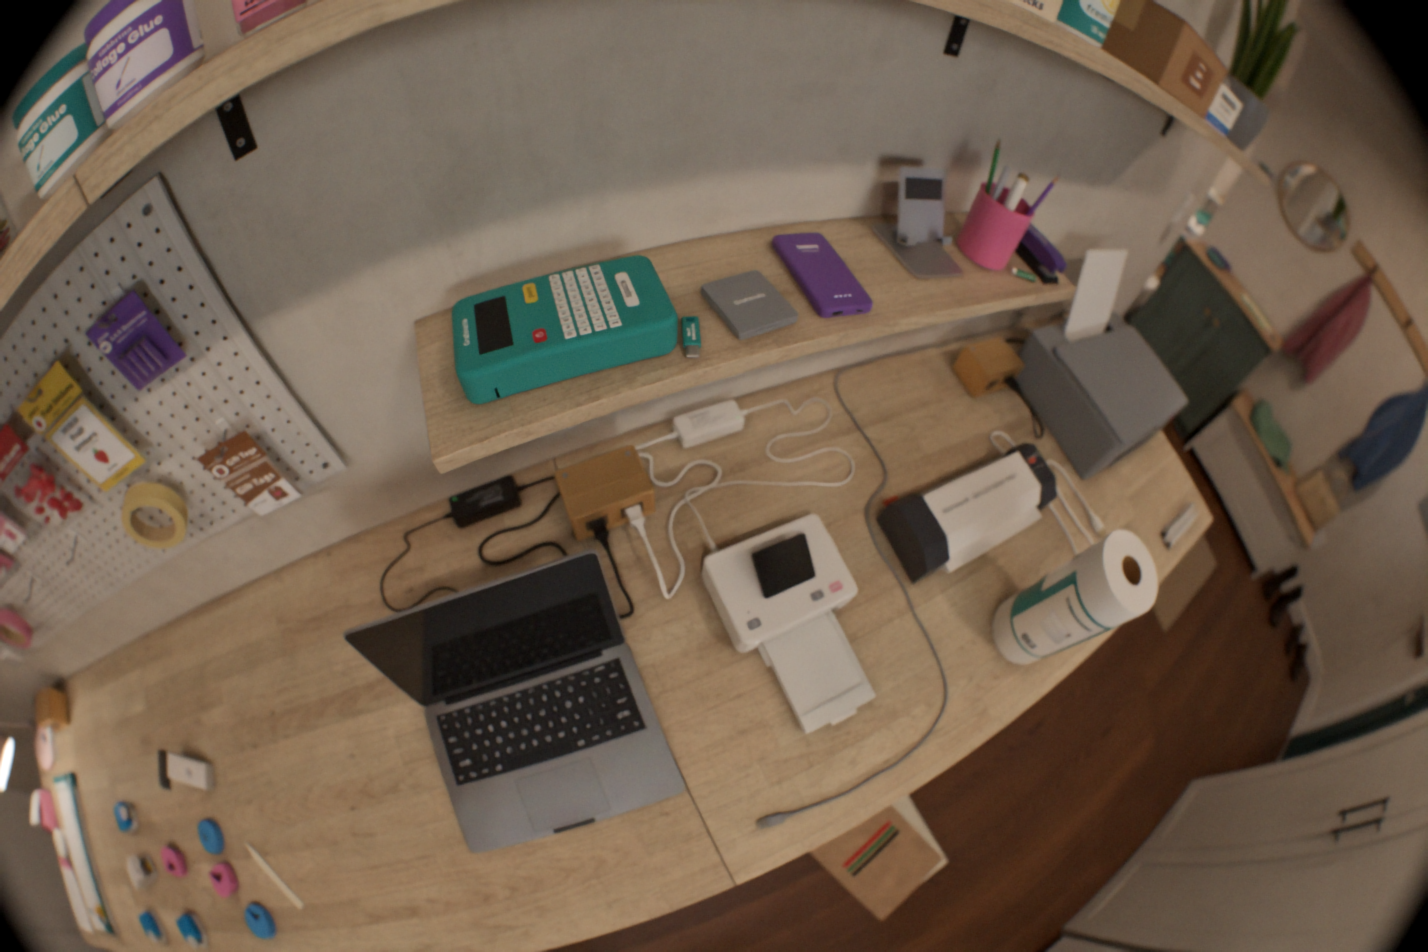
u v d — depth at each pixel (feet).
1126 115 1.806
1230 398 6.264
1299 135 2.389
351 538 2.483
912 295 1.891
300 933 1.468
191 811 1.596
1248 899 1.719
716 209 1.836
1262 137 3.178
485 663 2.057
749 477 2.834
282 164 0.895
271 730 1.956
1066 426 3.036
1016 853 4.062
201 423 1.318
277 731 1.962
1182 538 2.948
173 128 0.279
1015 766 4.498
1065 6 0.793
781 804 2.124
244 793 1.758
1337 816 1.361
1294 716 4.613
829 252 1.883
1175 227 3.196
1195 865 2.813
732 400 2.927
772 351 1.684
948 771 4.476
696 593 2.535
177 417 1.218
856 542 2.717
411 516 2.575
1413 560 2.391
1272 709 4.704
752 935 3.698
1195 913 2.186
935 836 4.175
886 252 2.008
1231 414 5.614
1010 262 2.132
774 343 1.693
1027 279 2.076
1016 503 2.634
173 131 0.283
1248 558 5.960
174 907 1.217
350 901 1.642
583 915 1.817
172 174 0.648
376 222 1.252
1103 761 4.498
